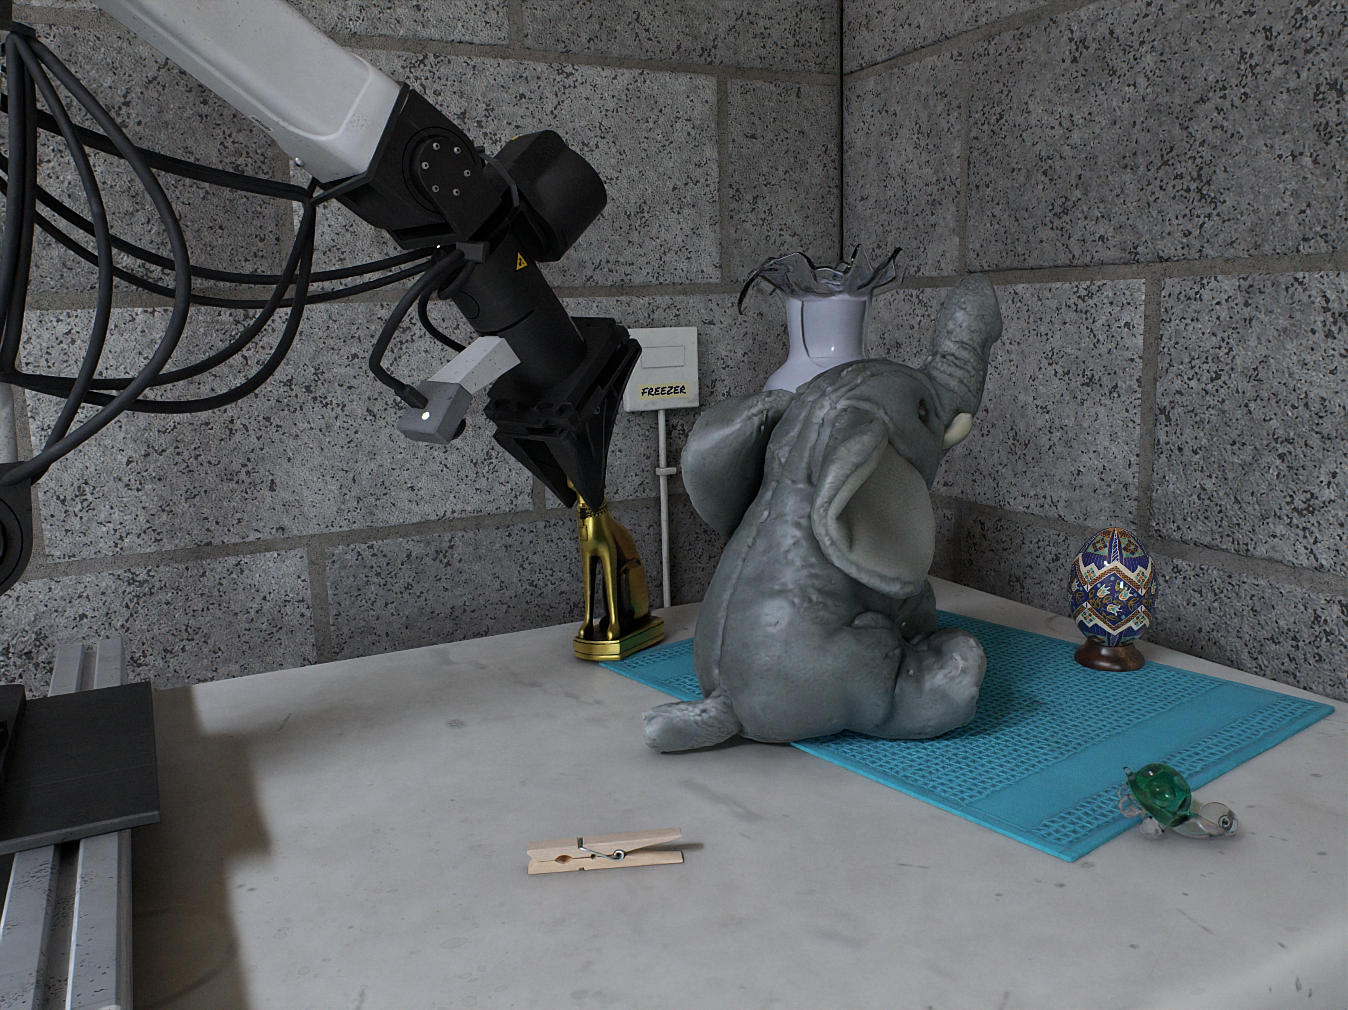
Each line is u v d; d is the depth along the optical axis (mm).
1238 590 840
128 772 515
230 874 511
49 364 907
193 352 955
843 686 604
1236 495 833
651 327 1151
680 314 1164
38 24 869
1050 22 944
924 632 655
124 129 907
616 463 1155
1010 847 516
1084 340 948
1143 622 737
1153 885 479
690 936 450
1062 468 985
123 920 412
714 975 423
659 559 1195
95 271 912
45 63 480
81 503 932
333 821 562
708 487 671
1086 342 946
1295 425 785
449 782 605
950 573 1137
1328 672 783
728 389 1204
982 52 1018
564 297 1104
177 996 419
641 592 834
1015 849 514
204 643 994
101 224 488
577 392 717
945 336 685
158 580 969
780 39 1171
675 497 1195
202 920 472
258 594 1009
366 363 1023
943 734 646
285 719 707
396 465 1050
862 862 506
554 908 474
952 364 679
